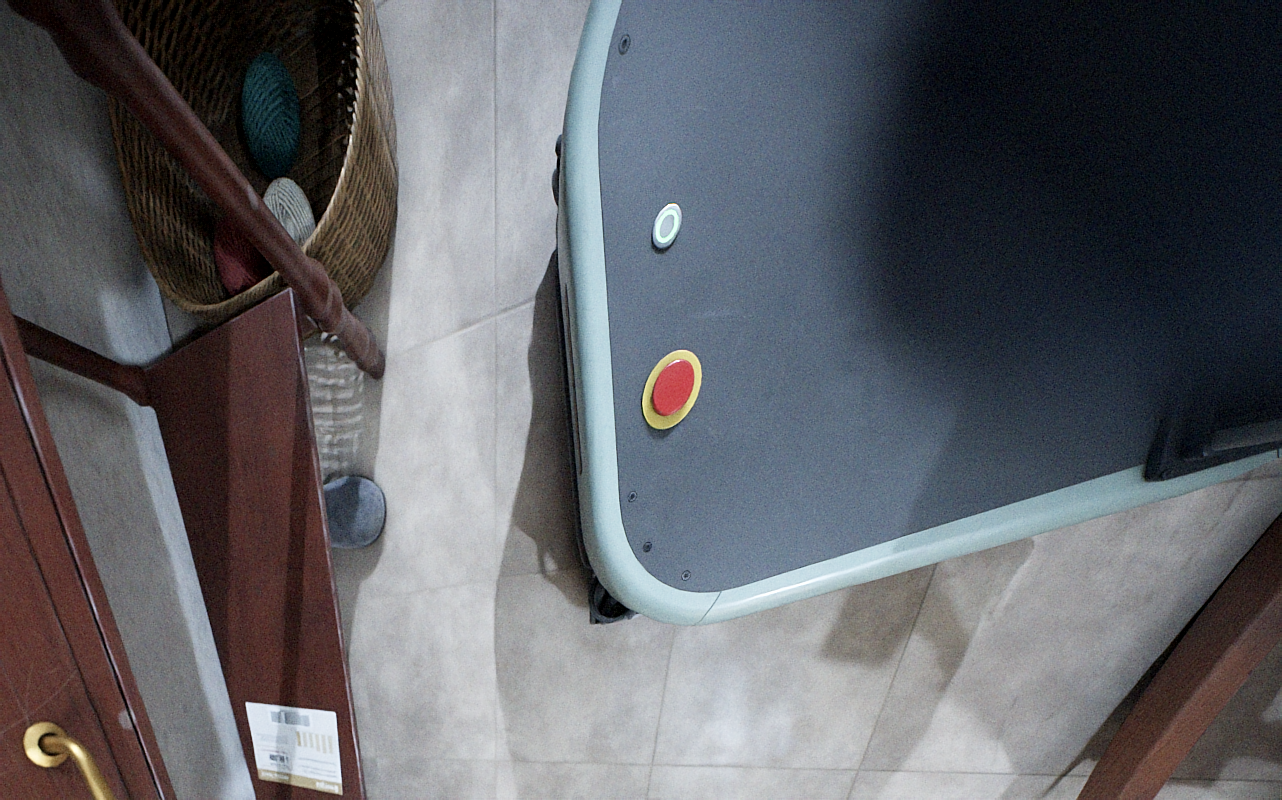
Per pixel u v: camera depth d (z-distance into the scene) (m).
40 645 0.203
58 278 0.498
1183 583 0.416
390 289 0.574
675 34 0.266
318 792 0.746
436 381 0.598
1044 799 0.527
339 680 0.633
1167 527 0.406
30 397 0.196
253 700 0.716
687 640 0.610
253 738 0.751
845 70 0.248
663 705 0.657
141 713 0.263
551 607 0.661
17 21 0.438
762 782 0.647
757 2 0.250
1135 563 0.424
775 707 0.601
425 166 0.511
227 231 0.550
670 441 0.350
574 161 0.309
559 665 0.692
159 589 0.659
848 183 0.265
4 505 0.186
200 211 0.599
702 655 0.610
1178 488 0.264
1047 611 0.462
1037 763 0.516
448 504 0.657
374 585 0.757
